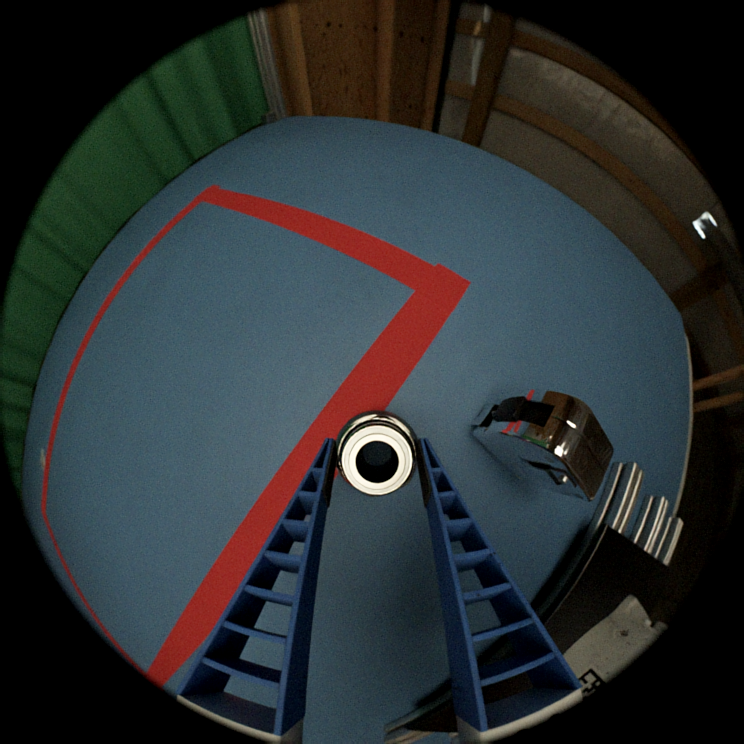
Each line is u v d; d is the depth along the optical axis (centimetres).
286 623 11.0
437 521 7.0
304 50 25.8
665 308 21.6
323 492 8.2
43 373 15.9
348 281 19.3
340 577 12.8
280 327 18.1
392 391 16.7
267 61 18.2
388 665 9.7
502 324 18.5
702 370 87.5
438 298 18.9
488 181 25.8
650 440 15.2
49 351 17.4
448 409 16.4
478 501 14.5
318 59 32.6
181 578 11.2
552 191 27.4
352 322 18.2
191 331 18.0
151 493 13.5
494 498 14.6
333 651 10.2
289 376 16.9
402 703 7.3
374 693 8.1
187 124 22.4
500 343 18.0
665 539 9.6
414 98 82.3
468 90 80.7
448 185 24.6
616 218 95.7
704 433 77.2
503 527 13.9
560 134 74.1
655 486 13.5
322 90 48.4
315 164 26.3
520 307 19.1
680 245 58.2
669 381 17.4
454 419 16.2
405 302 18.8
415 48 43.1
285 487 14.7
